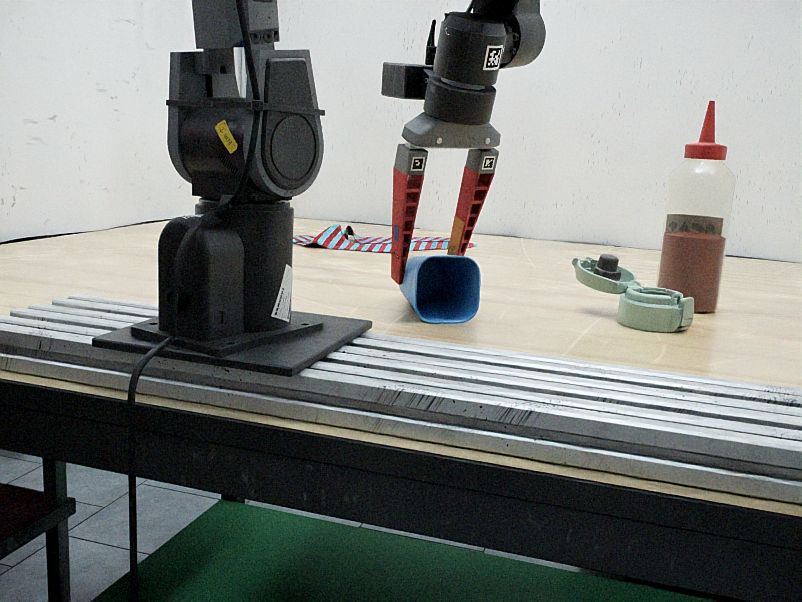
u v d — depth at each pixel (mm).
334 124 1545
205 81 526
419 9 1464
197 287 486
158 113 1396
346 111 1539
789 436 416
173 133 517
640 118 1374
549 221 1449
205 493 2248
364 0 1491
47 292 796
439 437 456
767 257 1358
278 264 520
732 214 1372
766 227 1353
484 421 452
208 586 1384
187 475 512
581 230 1448
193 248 483
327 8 1502
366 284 931
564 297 919
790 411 455
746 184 1356
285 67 482
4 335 539
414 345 553
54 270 911
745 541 404
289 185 502
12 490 1505
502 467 435
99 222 1256
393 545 1556
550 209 1445
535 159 1438
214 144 497
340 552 1520
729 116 1345
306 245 1202
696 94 1346
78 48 1185
